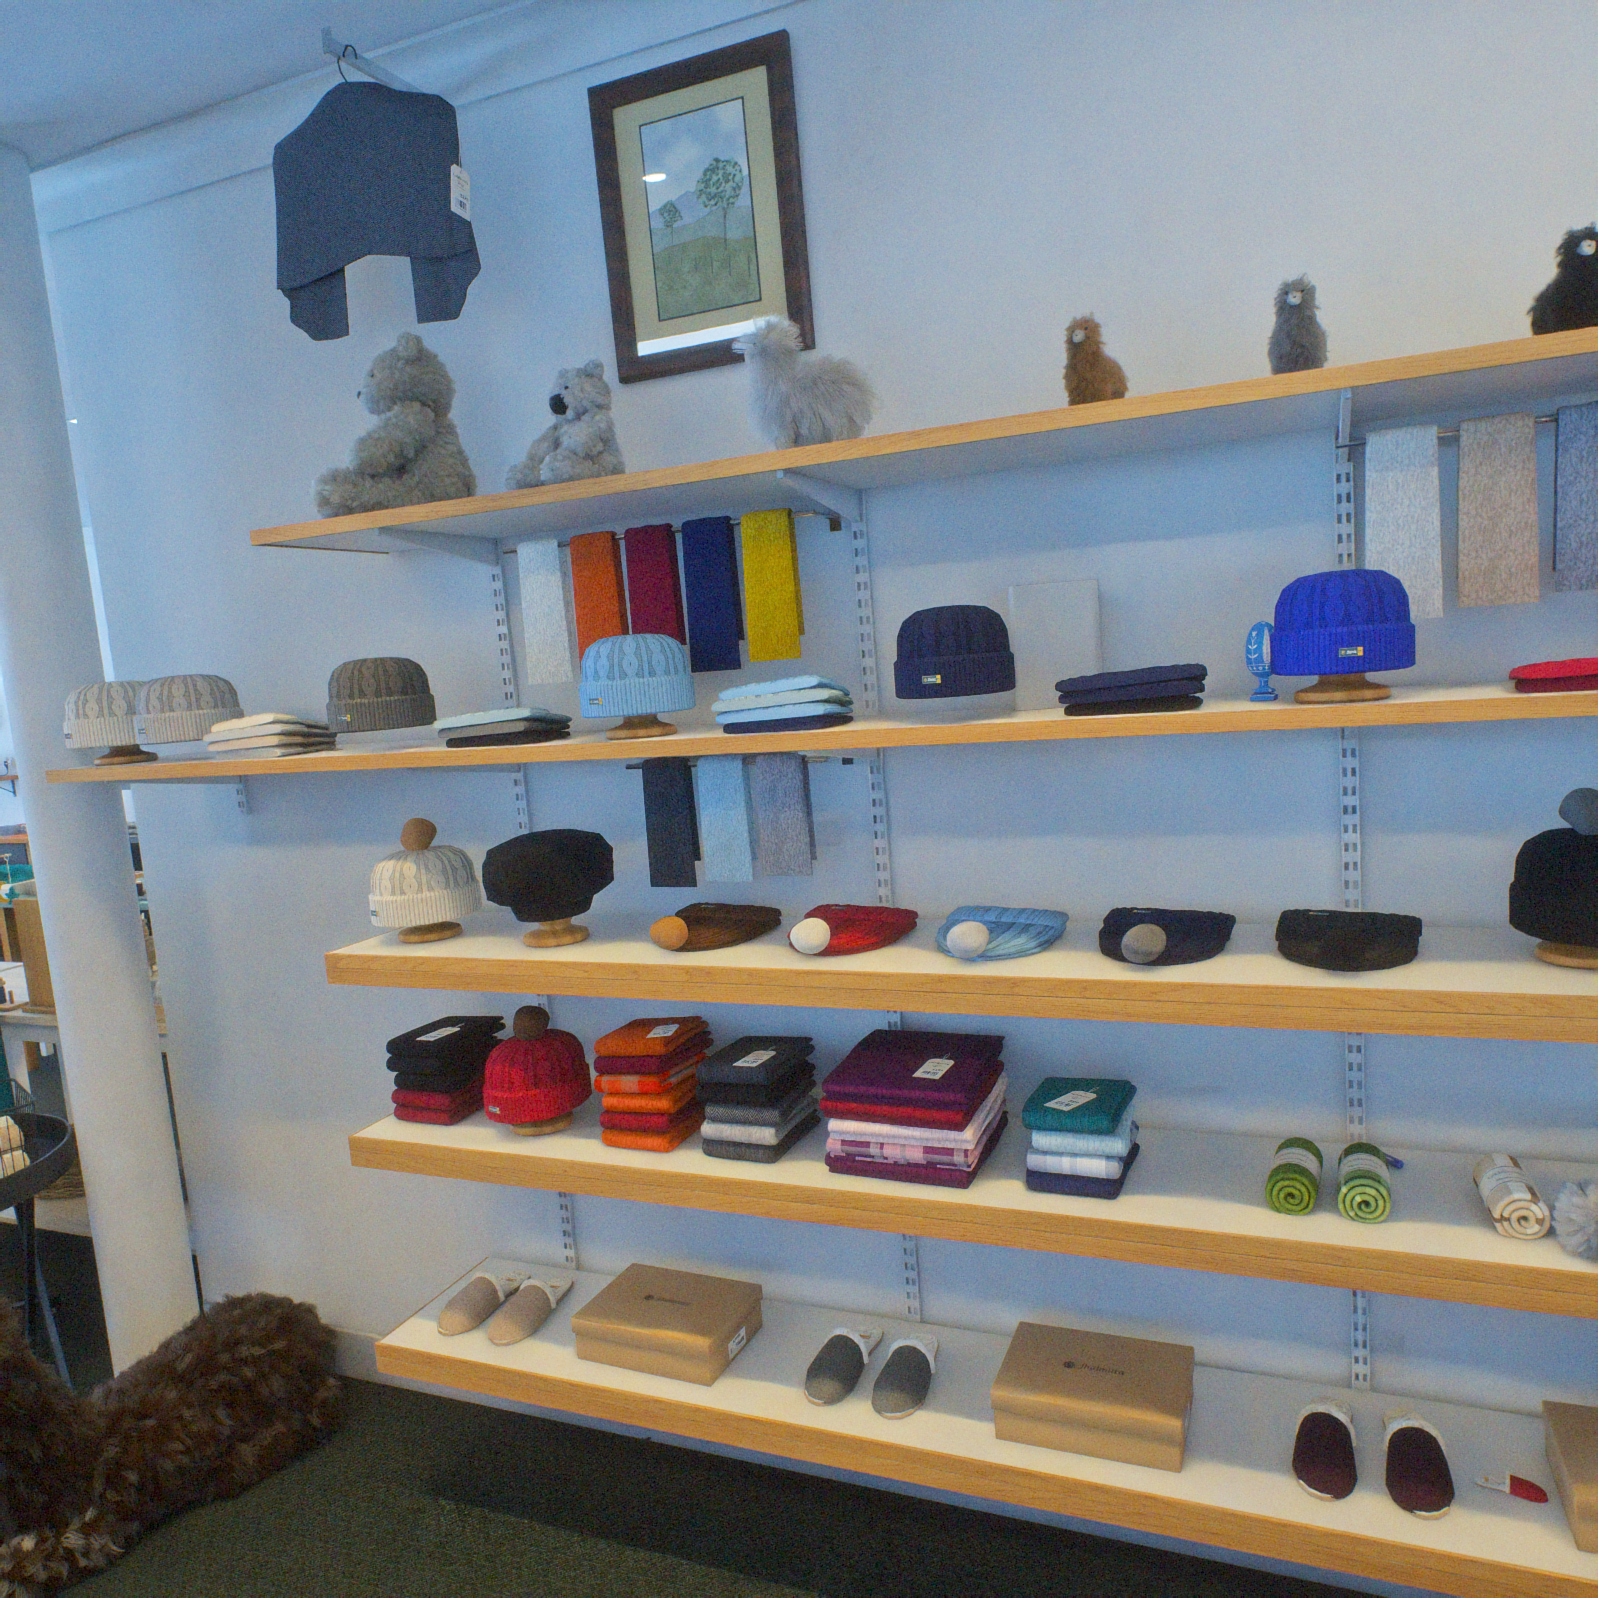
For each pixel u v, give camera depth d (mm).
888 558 2300
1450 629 1954
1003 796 2281
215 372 2871
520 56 2419
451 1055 2545
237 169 2744
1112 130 2039
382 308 2661
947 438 1824
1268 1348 2241
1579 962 1724
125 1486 2597
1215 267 2009
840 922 2247
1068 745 2220
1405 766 2009
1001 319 2155
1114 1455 2034
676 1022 2401
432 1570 2461
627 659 2128
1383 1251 1754
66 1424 2531
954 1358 2364
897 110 2171
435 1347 2547
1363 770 2035
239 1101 3205
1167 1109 2248
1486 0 1814
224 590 2961
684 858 2400
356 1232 3109
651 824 2419
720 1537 2491
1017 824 2279
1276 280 1977
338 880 2956
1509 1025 1646
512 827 2731
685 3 2271
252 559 2912
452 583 2697
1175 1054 2227
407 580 2743
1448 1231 1797
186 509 2970
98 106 2597
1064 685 1849
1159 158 2018
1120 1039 2263
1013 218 2122
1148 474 2098
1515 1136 2027
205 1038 3220
